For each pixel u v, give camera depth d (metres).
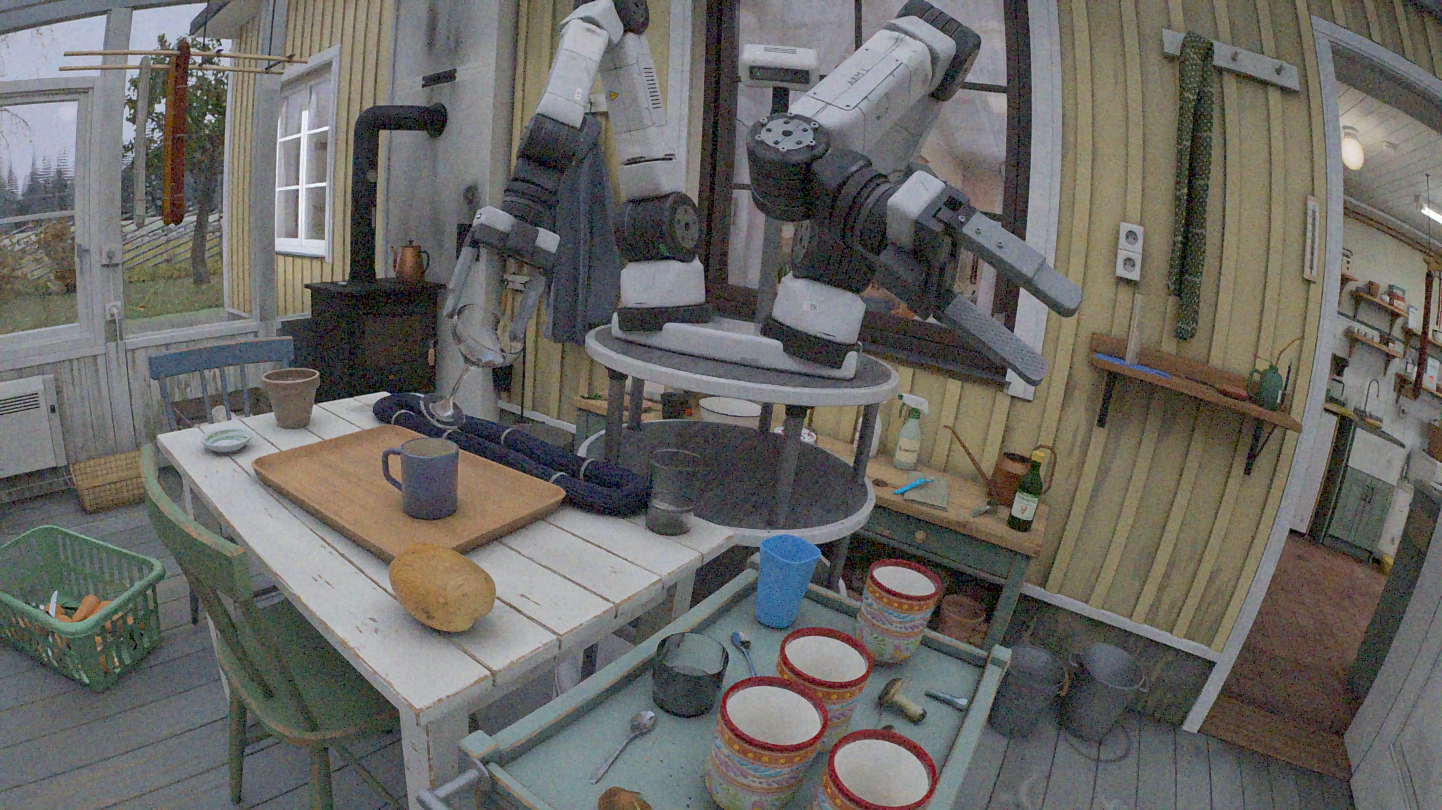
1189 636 1.117
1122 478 1.279
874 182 0.443
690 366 0.976
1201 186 0.899
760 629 0.736
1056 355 1.379
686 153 2.117
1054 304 0.330
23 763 1.033
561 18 2.377
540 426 2.648
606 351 1.053
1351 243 1.671
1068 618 1.422
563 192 2.319
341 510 0.890
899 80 0.505
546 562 0.801
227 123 5.106
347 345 2.717
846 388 0.912
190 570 0.676
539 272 0.885
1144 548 1.236
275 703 0.844
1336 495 1.824
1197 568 1.104
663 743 0.557
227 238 5.381
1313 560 1.766
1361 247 1.593
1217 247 0.969
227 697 1.315
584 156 2.299
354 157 2.778
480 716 1.457
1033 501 1.257
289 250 4.624
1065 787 1.056
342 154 3.711
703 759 0.535
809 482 1.154
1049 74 1.202
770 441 1.373
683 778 0.513
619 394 1.083
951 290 0.460
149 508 0.757
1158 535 1.201
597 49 0.884
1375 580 1.340
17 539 1.529
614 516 0.935
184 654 1.538
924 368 1.689
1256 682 1.137
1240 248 0.913
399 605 0.691
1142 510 1.238
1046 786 1.078
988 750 1.242
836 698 0.483
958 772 0.461
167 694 1.378
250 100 4.683
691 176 2.167
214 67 2.199
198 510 1.150
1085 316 1.307
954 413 1.628
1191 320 0.987
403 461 0.868
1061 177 1.275
